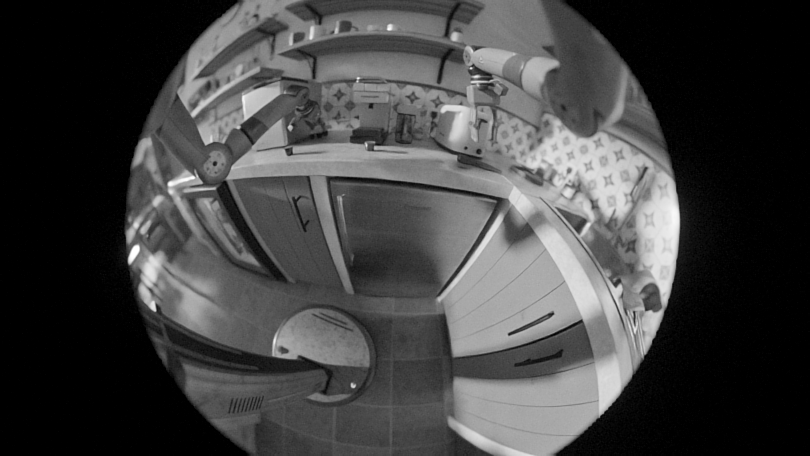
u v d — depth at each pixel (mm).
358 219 505
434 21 338
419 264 682
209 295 550
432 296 955
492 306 442
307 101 328
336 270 752
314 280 844
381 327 822
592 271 145
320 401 293
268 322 654
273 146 429
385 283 815
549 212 296
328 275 782
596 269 149
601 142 257
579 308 133
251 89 247
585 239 367
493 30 307
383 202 460
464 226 524
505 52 119
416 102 708
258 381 98
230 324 505
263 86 261
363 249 612
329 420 306
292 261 709
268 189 410
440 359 684
